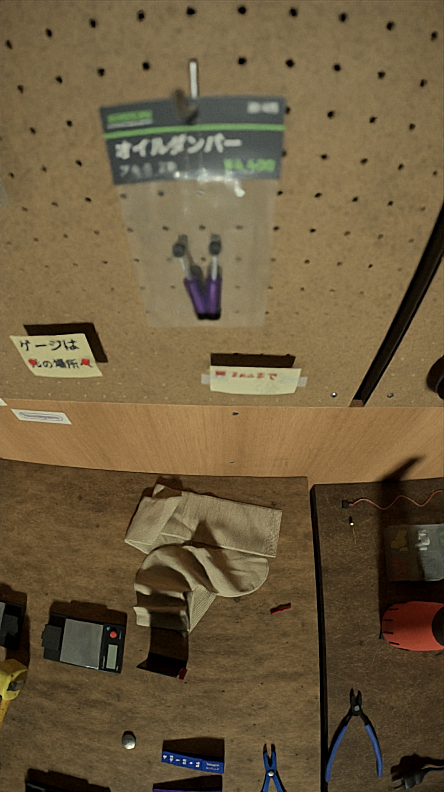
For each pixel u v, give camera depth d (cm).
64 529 48.9
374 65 11.7
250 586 43.3
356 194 17.7
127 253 22.1
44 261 22.5
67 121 15.0
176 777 27.0
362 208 18.4
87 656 35.8
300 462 49.4
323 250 21.2
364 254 21.1
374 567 47.2
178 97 9.4
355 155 15.8
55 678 34.6
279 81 13.0
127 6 10.2
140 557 46.5
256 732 30.7
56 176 17.3
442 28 9.5
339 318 26.1
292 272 22.8
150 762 28.2
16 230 20.2
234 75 13.0
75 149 16.0
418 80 11.8
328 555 49.1
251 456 48.0
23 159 16.2
